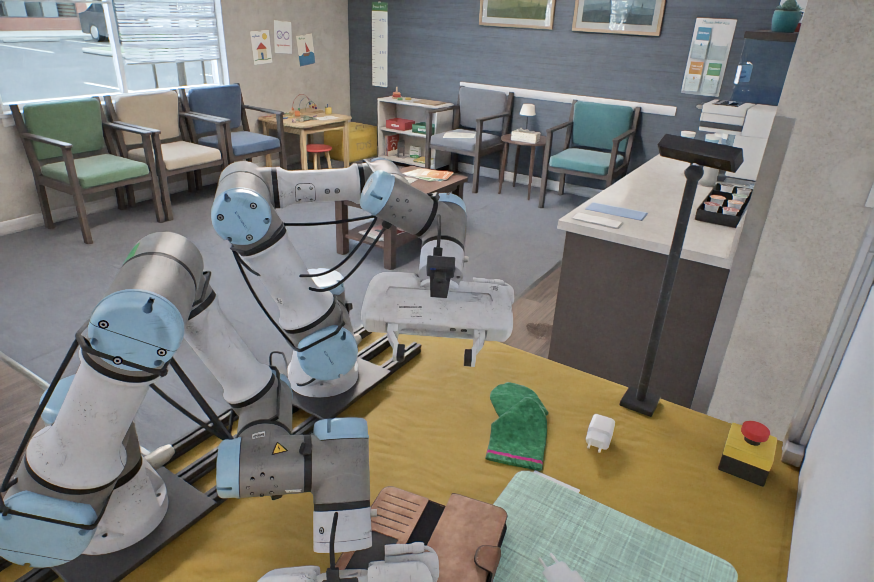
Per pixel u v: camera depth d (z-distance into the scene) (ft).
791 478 3.071
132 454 2.402
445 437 3.254
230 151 15.211
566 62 16.512
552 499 2.866
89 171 12.551
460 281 2.618
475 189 17.320
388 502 2.789
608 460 3.139
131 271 1.776
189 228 13.879
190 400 7.998
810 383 3.052
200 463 2.921
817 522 2.275
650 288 6.085
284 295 2.749
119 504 2.379
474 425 3.357
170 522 2.550
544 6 16.267
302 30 18.534
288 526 2.662
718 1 14.032
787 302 5.018
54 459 1.830
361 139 20.307
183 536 2.590
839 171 4.489
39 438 1.884
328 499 2.043
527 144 16.276
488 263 12.699
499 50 17.473
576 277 6.513
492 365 3.929
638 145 16.222
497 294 2.578
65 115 13.018
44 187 13.061
